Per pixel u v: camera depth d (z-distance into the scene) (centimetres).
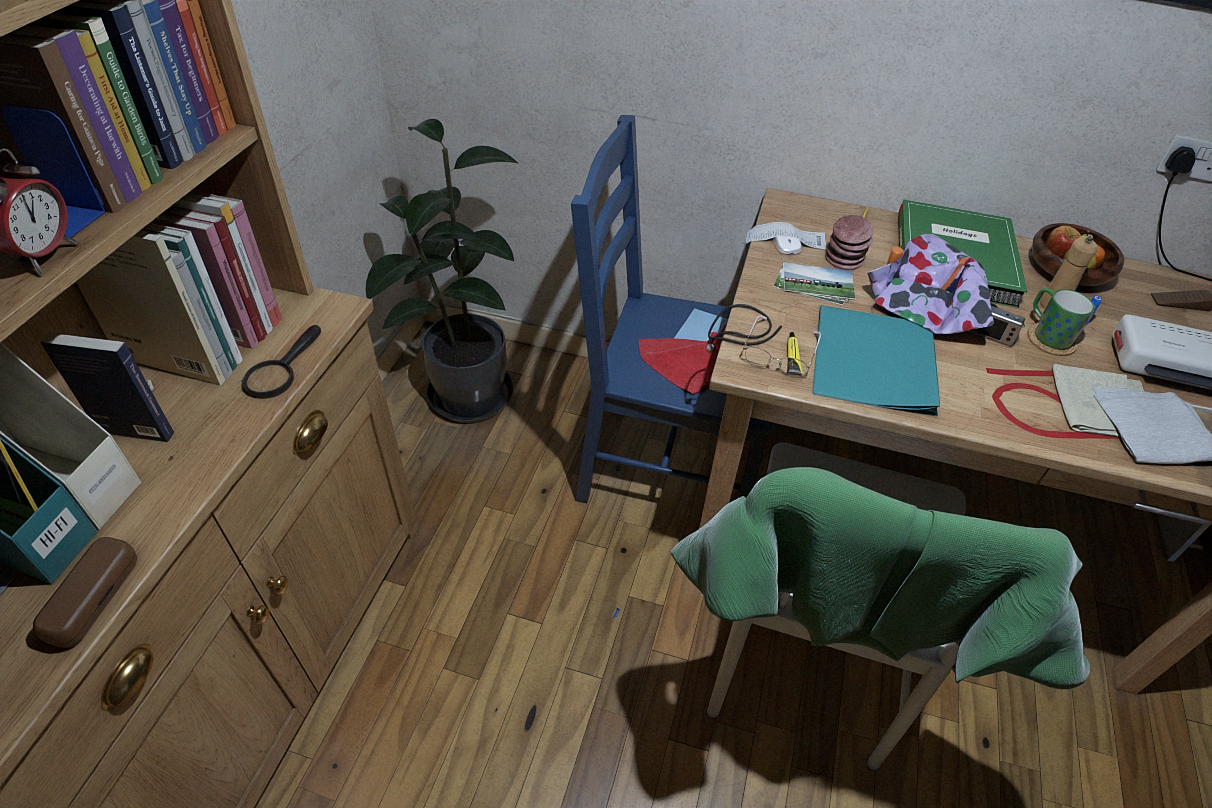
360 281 221.0
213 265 124.7
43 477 100.9
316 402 140.3
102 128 99.4
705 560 119.0
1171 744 170.2
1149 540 210.5
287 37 165.5
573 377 249.9
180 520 111.4
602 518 211.4
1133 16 145.9
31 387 104.9
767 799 161.4
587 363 254.7
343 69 188.3
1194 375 144.2
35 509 99.7
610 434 233.1
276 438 130.5
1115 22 147.6
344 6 182.2
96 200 103.3
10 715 90.3
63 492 101.8
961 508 160.2
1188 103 153.2
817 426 150.5
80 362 110.4
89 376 112.5
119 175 104.0
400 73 204.0
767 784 163.5
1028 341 154.8
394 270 194.4
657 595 195.3
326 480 151.9
